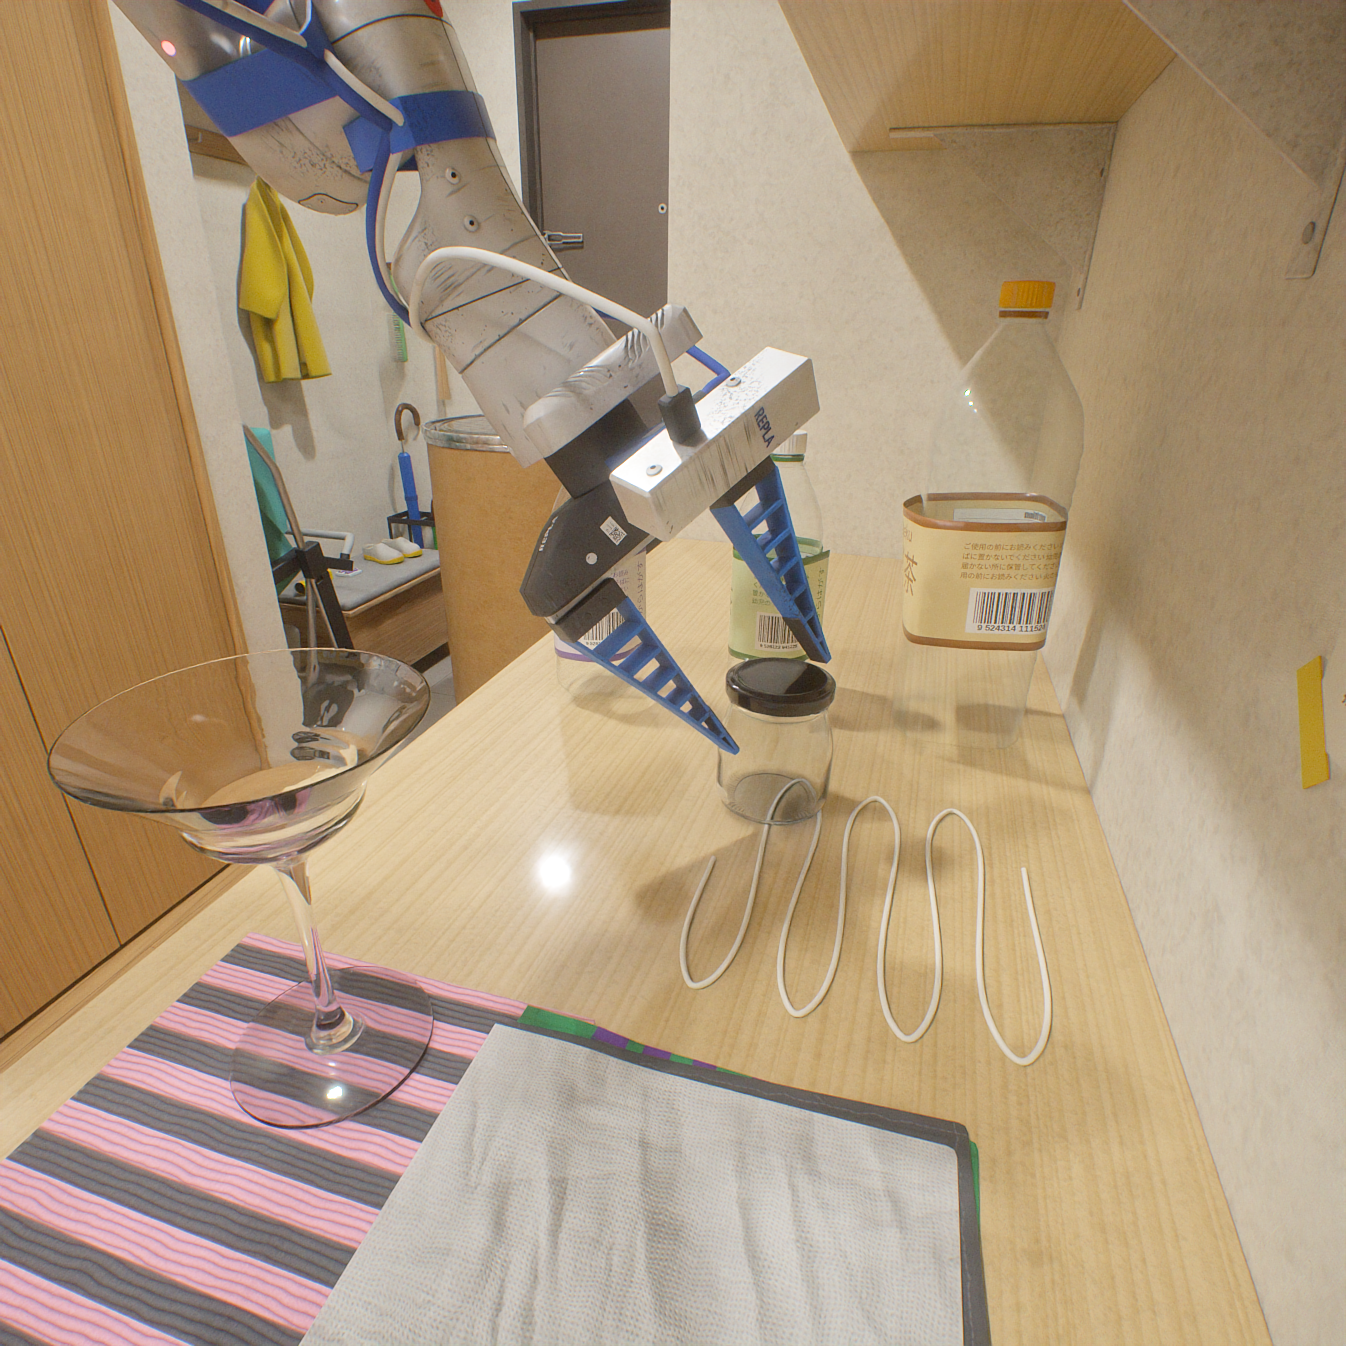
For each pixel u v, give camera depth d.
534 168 2.430
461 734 0.563
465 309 0.331
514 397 0.347
